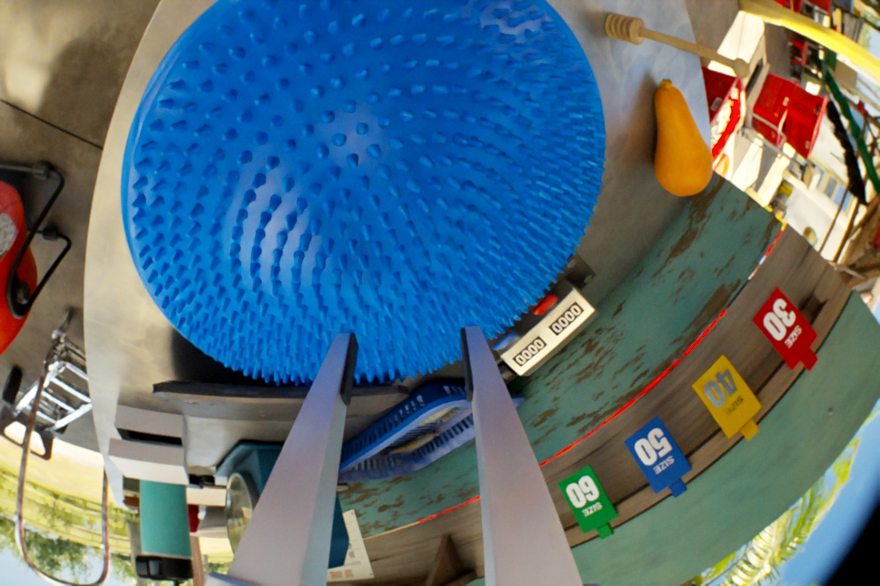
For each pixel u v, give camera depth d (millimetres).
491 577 56
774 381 166
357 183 138
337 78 108
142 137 110
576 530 269
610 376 381
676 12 168
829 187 2657
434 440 534
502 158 151
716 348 274
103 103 646
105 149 127
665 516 226
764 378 203
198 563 1812
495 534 63
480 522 419
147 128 102
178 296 160
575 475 307
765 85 1302
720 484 191
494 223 176
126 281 179
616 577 220
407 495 552
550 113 144
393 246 161
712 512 178
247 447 361
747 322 248
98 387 230
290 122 119
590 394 393
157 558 203
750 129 1605
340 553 317
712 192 331
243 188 128
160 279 152
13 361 958
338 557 313
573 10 158
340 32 107
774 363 198
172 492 299
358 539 581
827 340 135
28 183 633
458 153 144
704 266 320
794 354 153
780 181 3572
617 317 405
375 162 135
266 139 120
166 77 100
